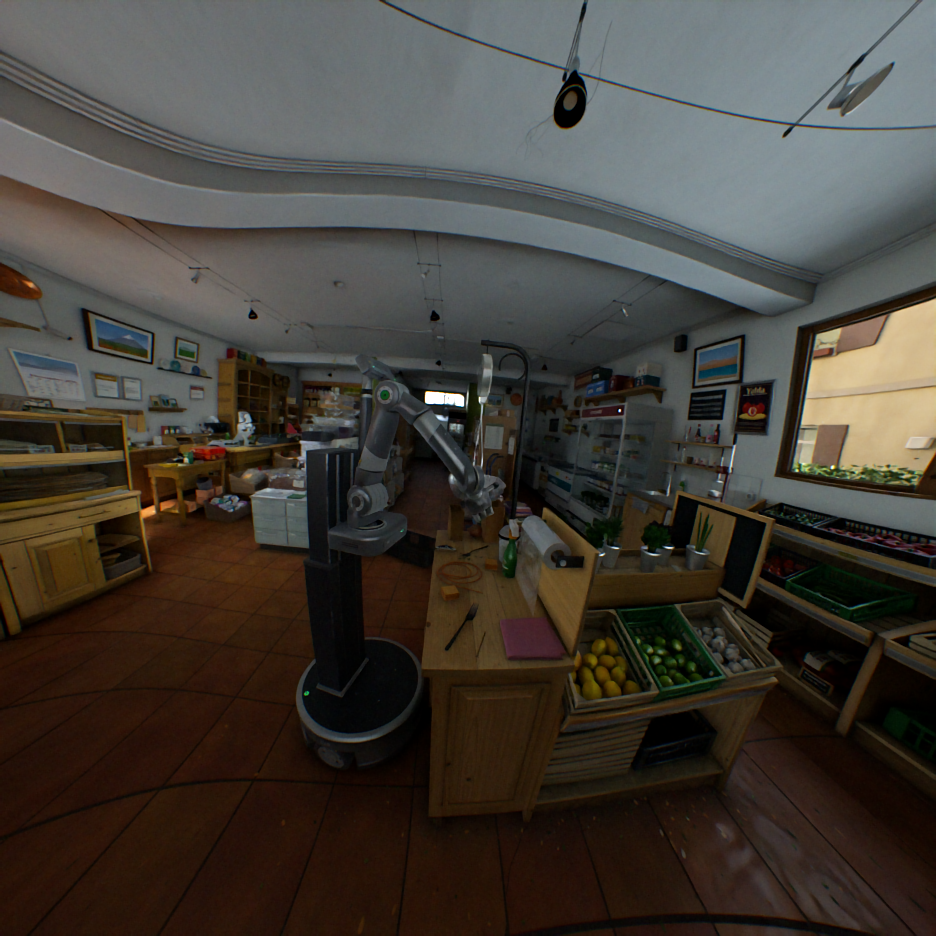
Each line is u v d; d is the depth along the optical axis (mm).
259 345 5332
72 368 2611
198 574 2049
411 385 10750
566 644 714
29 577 1325
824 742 1113
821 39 821
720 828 820
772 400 2034
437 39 808
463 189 1381
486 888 670
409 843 739
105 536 1748
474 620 812
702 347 2781
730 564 1067
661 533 1082
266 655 1433
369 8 780
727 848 786
